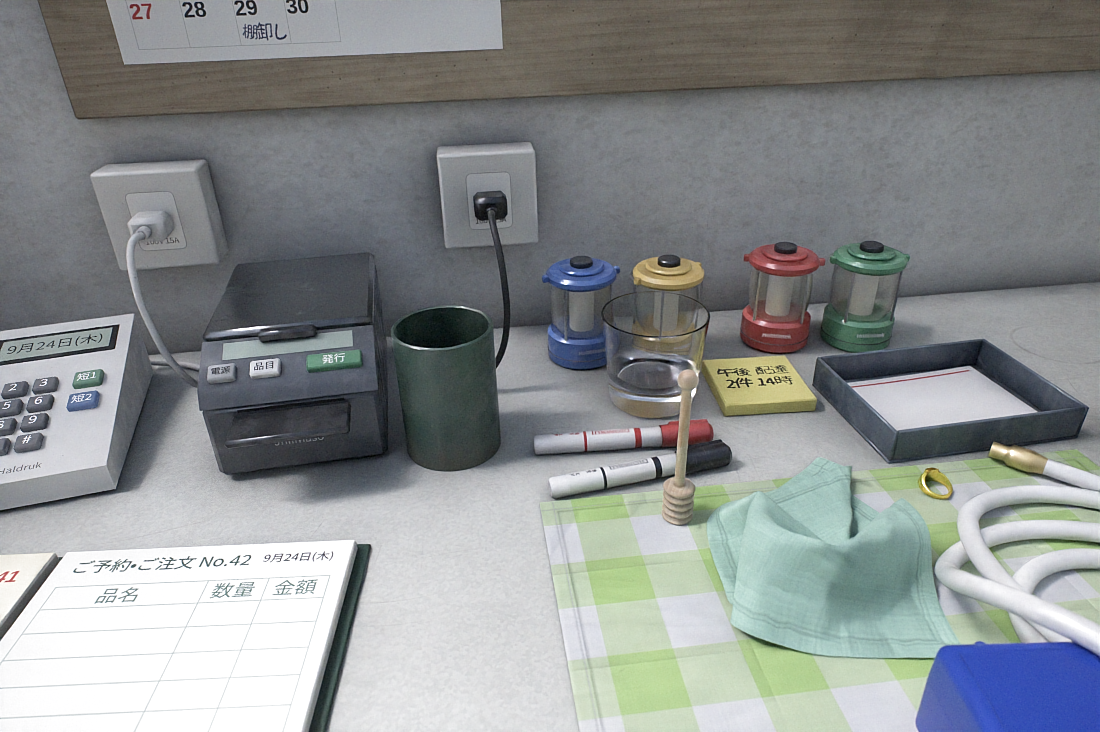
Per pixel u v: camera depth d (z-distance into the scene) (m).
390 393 0.644
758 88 0.674
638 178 0.701
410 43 0.607
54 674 0.384
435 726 0.365
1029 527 0.459
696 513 0.495
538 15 0.609
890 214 0.750
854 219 0.748
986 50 0.667
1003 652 0.324
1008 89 0.703
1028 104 0.712
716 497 0.509
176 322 0.714
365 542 0.481
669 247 0.739
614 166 0.693
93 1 0.567
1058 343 0.691
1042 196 0.761
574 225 0.716
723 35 0.633
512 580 0.448
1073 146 0.739
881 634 0.403
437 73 0.621
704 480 0.527
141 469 0.556
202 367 0.520
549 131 0.670
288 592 0.429
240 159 0.650
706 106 0.676
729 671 0.386
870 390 0.614
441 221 0.698
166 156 0.641
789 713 0.364
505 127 0.664
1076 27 0.666
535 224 0.668
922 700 0.343
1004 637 0.401
